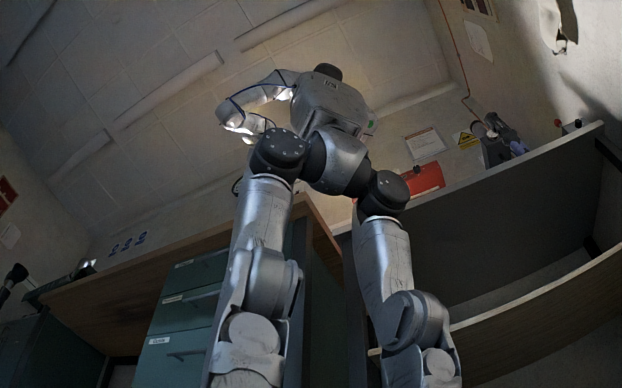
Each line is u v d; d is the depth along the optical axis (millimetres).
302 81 892
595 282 545
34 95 2689
